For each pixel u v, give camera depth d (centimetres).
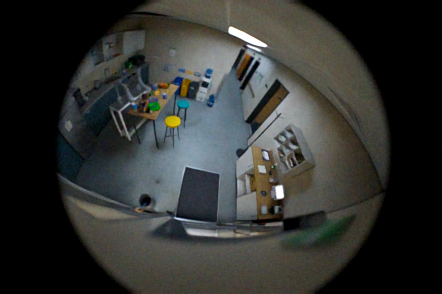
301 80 189.3
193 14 65.9
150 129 258.7
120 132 196.3
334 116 117.5
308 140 162.4
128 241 11.8
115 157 184.6
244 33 92.6
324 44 15.8
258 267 10.1
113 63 168.7
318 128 145.5
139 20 142.1
